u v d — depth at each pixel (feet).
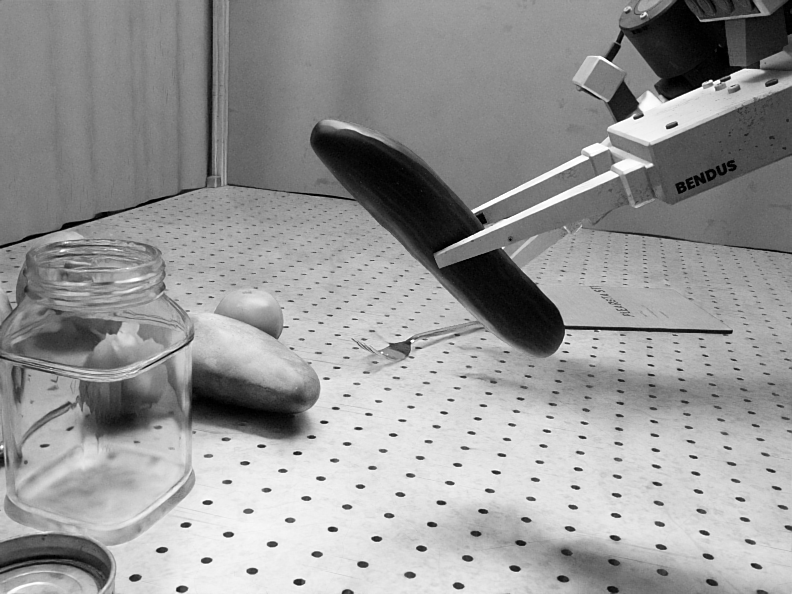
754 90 1.337
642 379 2.368
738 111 1.293
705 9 1.442
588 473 1.813
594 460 1.873
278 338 2.470
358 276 3.175
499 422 2.027
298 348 2.404
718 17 1.427
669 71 2.072
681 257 3.886
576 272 3.476
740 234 4.204
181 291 2.836
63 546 1.377
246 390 1.887
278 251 3.448
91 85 3.685
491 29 4.284
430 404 2.098
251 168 4.795
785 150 1.310
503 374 2.327
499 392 2.204
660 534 1.600
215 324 1.982
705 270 3.675
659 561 1.514
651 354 2.575
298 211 4.251
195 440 1.826
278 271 3.160
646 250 3.974
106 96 3.777
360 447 1.851
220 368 1.898
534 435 1.972
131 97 3.929
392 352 2.405
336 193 4.729
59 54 3.439
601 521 1.629
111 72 3.768
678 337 2.753
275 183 4.762
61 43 3.439
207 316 2.020
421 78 4.416
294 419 1.960
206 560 1.430
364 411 2.031
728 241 4.218
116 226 3.658
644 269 3.611
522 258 2.214
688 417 2.138
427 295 3.002
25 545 1.364
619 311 2.939
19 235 3.313
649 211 4.322
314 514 1.579
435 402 2.112
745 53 1.370
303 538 1.501
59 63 3.448
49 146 3.391
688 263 3.780
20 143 3.276
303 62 4.548
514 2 4.213
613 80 2.048
